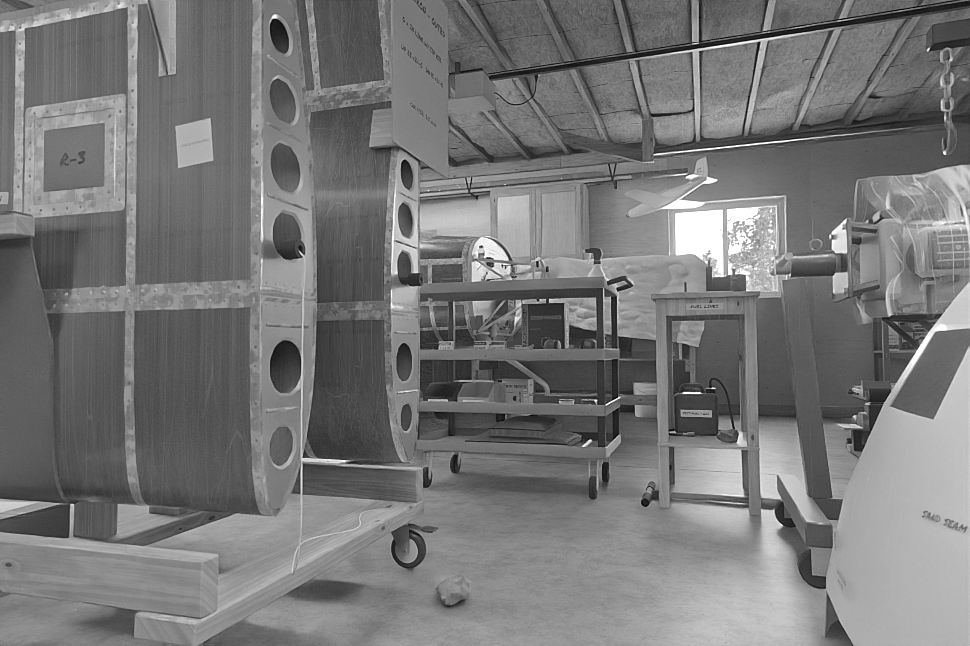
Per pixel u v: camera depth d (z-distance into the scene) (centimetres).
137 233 120.5
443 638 134.5
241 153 113.9
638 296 557.1
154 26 117.5
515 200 632.8
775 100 516.7
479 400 274.2
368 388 160.5
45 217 127.7
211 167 115.8
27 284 123.9
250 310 112.1
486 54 435.3
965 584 82.0
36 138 129.2
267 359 113.5
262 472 111.5
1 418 128.8
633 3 371.0
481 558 185.6
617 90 497.1
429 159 180.5
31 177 129.3
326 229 165.8
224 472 113.8
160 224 118.9
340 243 163.9
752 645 131.5
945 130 552.1
